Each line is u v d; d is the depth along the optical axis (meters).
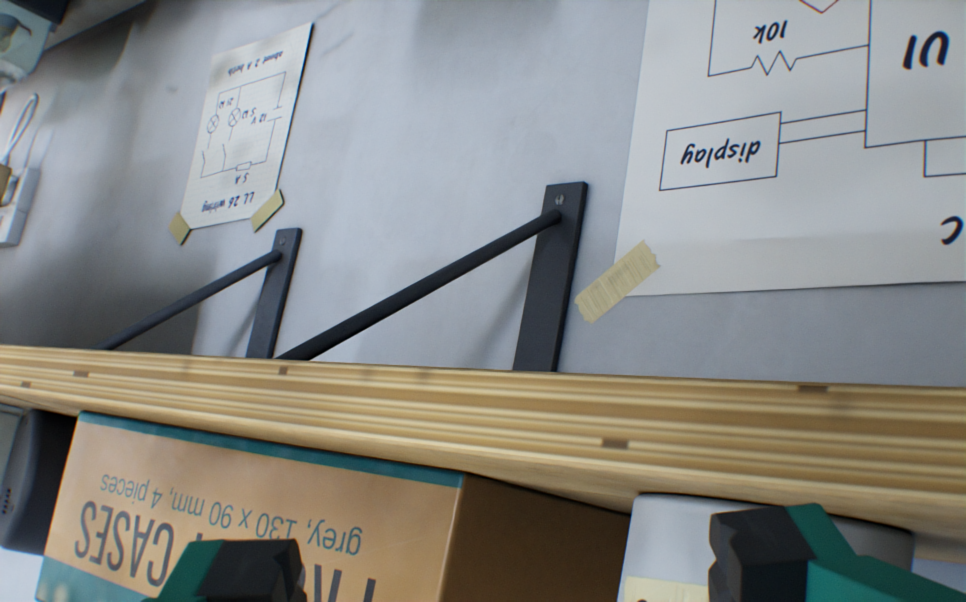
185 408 0.291
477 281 0.537
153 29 0.934
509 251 0.528
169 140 0.833
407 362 0.554
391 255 0.591
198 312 0.715
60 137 1.008
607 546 0.351
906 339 0.373
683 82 0.485
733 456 0.172
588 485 0.243
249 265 0.635
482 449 0.211
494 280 0.529
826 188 0.413
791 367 0.402
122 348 0.775
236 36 0.812
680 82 0.486
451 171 0.579
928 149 0.386
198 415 0.286
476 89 0.587
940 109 0.387
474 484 0.283
